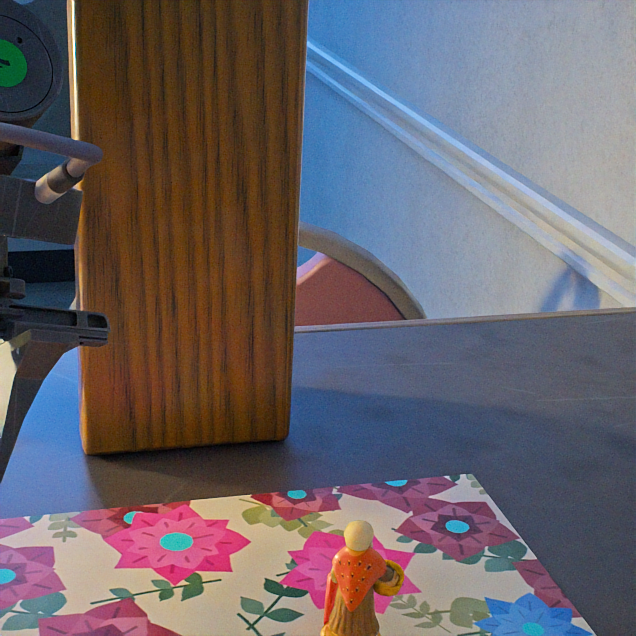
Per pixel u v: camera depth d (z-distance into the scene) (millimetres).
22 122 550
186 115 695
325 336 968
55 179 508
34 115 550
